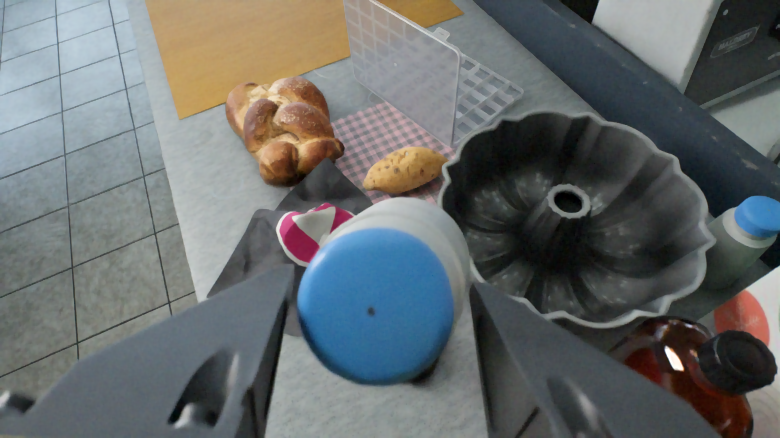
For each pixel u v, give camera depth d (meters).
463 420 0.427
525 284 0.485
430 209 0.174
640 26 0.552
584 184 0.546
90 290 1.597
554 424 0.075
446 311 0.101
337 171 0.564
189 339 0.086
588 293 0.478
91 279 1.622
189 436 0.064
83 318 1.537
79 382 0.072
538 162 0.558
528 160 0.558
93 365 0.076
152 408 0.068
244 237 0.540
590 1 0.688
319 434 0.432
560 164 0.550
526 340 0.099
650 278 0.457
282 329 0.113
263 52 0.775
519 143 0.532
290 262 0.502
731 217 0.423
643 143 0.476
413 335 0.100
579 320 0.372
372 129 0.647
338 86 0.709
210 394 0.077
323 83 0.716
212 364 0.081
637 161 0.489
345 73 0.725
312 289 0.104
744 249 0.416
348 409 0.442
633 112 0.569
